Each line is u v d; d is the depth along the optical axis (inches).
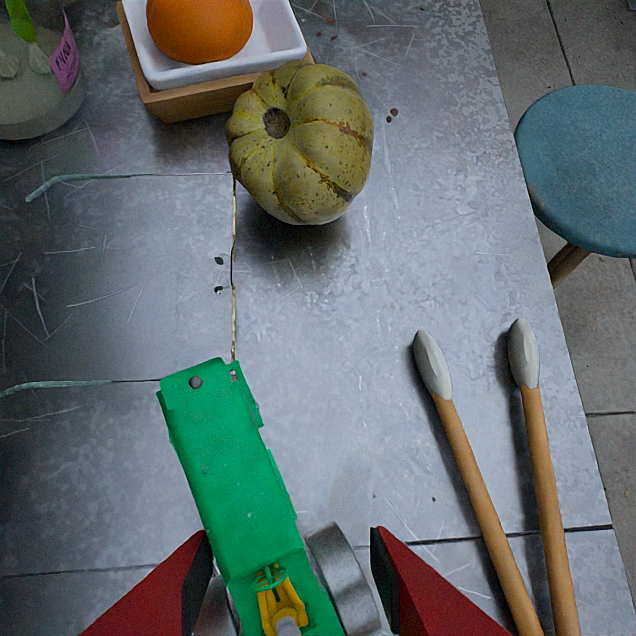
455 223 14.63
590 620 11.30
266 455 5.63
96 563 10.95
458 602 4.06
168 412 5.61
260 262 13.73
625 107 31.61
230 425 5.60
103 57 15.75
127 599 4.17
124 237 13.68
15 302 12.82
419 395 12.78
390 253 14.13
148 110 15.19
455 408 12.11
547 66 64.91
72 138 14.64
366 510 11.74
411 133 15.64
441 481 12.09
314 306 13.40
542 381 13.16
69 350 12.50
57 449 11.69
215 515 5.32
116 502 11.40
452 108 16.11
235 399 5.70
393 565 4.88
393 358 13.07
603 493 12.29
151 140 14.82
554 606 10.86
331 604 5.44
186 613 4.52
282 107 11.87
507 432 12.63
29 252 13.32
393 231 14.38
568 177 29.40
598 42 67.13
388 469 12.10
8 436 11.71
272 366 12.75
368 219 14.45
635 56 66.75
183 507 11.47
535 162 29.57
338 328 13.24
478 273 14.12
